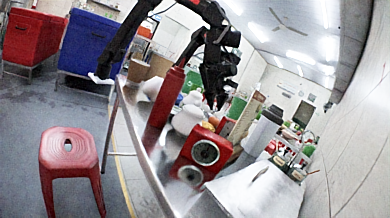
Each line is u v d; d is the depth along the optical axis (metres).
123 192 0.832
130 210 0.730
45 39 1.171
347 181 0.139
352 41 0.648
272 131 0.480
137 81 0.654
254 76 8.090
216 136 0.332
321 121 5.399
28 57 0.942
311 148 1.004
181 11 4.253
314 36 2.804
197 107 0.418
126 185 0.900
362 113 0.244
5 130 0.483
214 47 0.435
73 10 1.066
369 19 0.339
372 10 0.266
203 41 0.833
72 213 0.484
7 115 0.576
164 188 0.220
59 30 1.577
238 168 0.387
